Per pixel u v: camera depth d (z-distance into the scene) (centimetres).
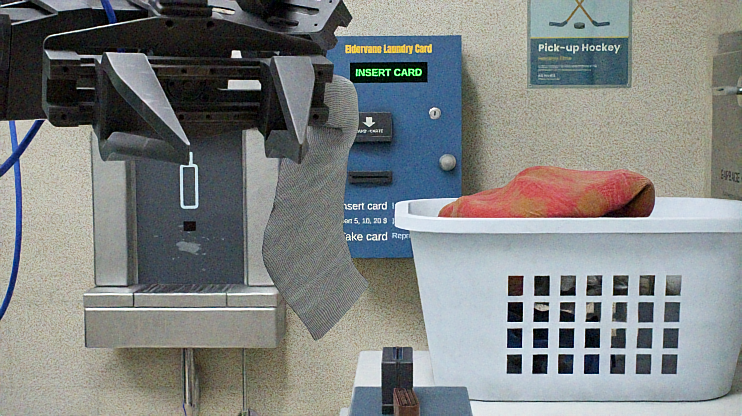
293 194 111.0
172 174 273.3
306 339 279.0
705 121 271.9
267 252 110.6
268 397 280.4
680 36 270.8
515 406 160.8
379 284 277.4
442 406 140.6
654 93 272.0
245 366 274.4
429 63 252.1
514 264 158.7
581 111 272.8
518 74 272.5
